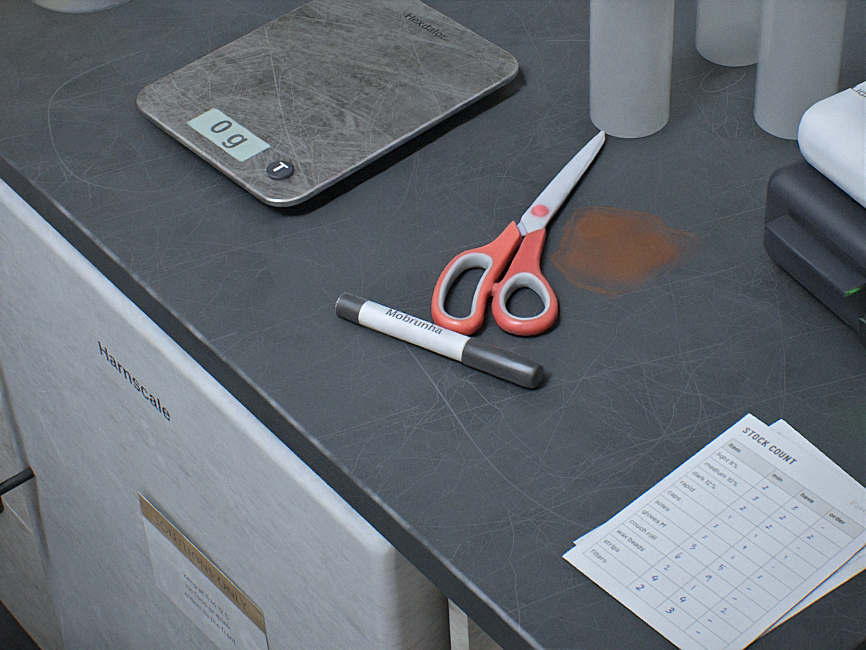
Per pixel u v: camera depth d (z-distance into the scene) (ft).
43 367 4.876
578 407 3.675
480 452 3.597
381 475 3.563
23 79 4.568
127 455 4.643
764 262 3.970
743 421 3.621
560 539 3.429
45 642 6.428
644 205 4.124
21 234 4.543
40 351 4.836
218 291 3.968
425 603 3.851
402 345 3.824
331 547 3.845
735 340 3.798
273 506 4.004
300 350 3.825
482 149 4.294
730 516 3.447
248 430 3.940
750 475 3.519
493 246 3.985
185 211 4.170
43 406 5.031
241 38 4.559
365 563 3.739
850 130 3.677
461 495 3.517
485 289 3.886
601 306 3.888
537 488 3.523
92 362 4.542
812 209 3.736
